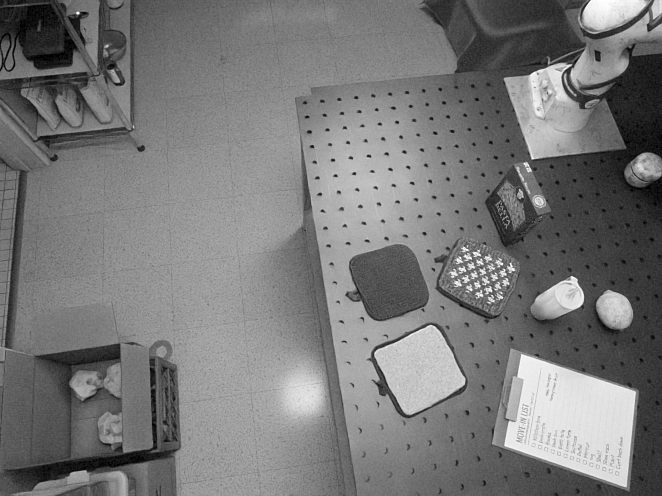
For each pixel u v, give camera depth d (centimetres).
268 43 253.6
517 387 107.0
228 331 199.2
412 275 115.6
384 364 108.3
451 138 131.3
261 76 245.8
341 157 128.1
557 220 123.5
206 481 179.0
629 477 102.0
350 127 131.5
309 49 253.0
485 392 107.7
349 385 108.6
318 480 180.3
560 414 106.1
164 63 247.0
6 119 191.6
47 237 211.3
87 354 151.4
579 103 123.0
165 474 166.8
